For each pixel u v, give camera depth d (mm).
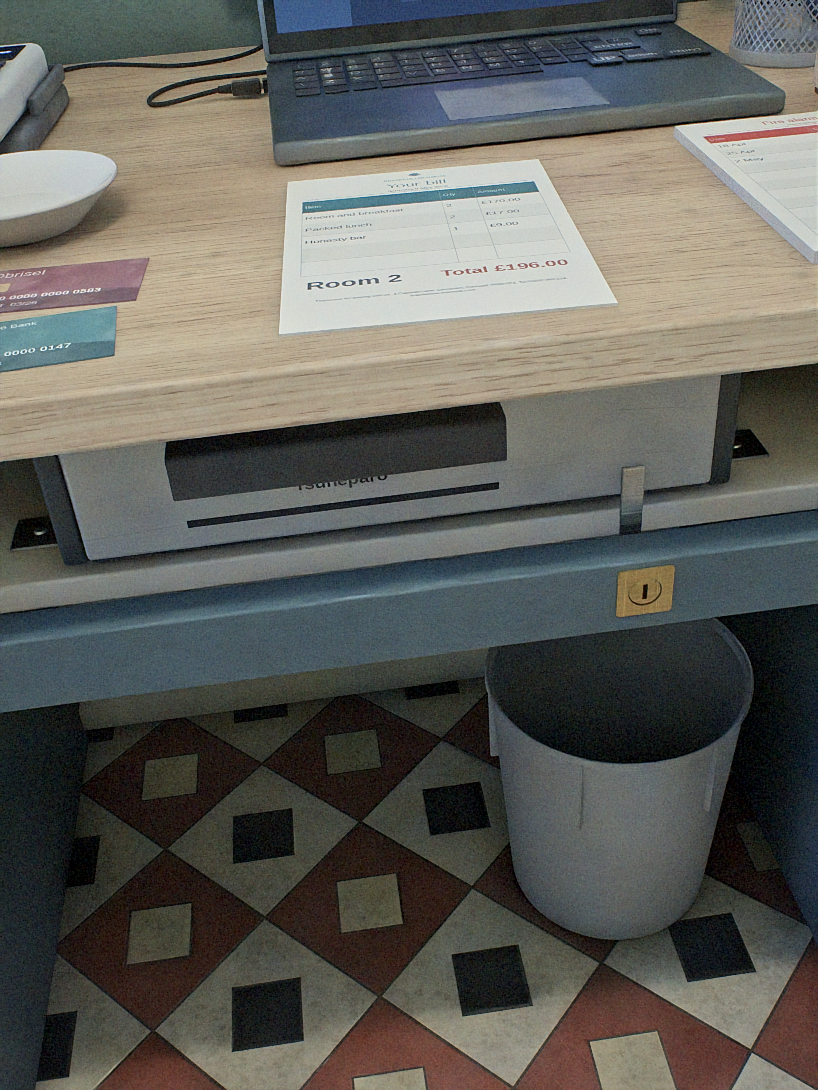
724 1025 1015
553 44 831
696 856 1050
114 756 1345
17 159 658
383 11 839
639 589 583
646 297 492
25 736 1081
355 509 573
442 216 590
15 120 729
